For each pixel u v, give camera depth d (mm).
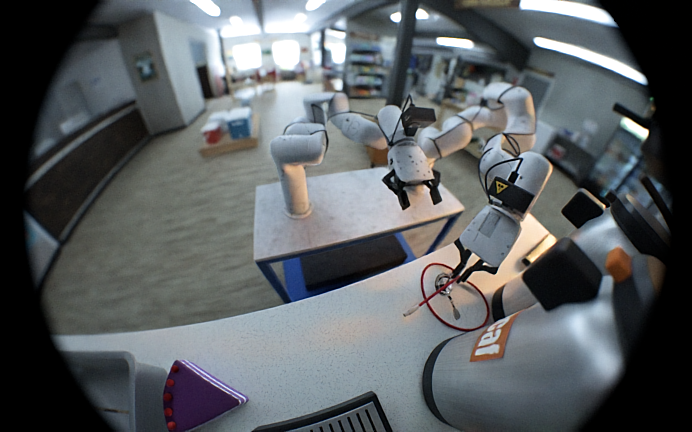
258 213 711
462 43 3787
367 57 4670
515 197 216
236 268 1266
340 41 8486
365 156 2609
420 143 698
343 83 5383
